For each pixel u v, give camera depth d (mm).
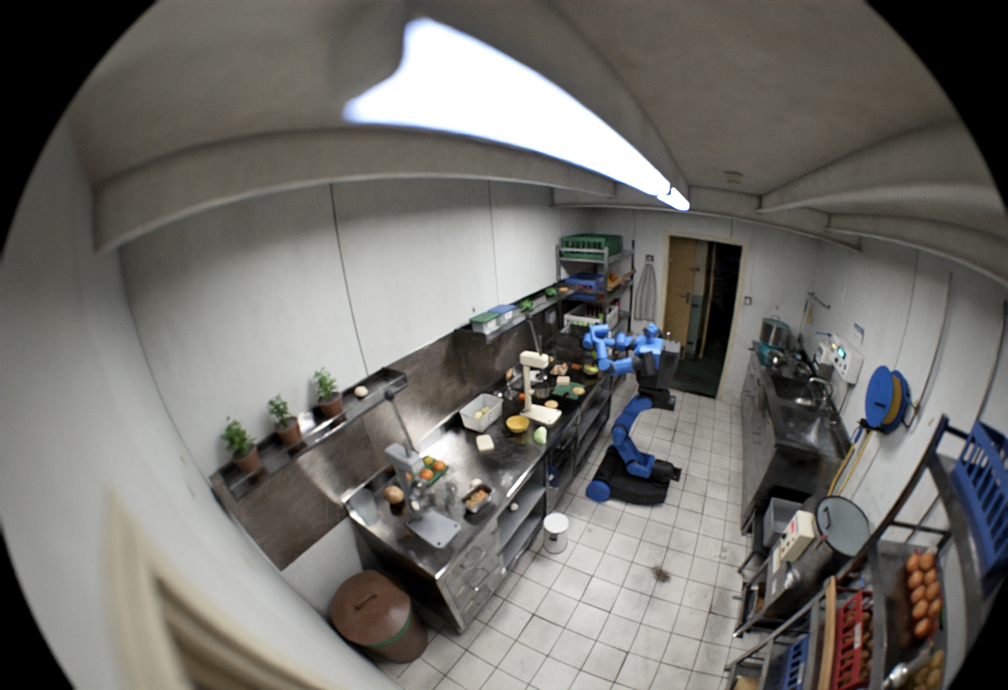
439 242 1707
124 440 217
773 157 705
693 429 3326
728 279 8243
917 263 643
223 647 185
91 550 58
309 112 414
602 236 3189
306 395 1249
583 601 1865
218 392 897
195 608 167
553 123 261
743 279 2978
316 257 1135
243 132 364
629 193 2272
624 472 2665
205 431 863
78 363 120
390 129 678
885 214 673
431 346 1858
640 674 1353
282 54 188
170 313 671
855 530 988
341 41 107
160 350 662
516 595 1951
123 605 61
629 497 2507
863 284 1353
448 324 1940
